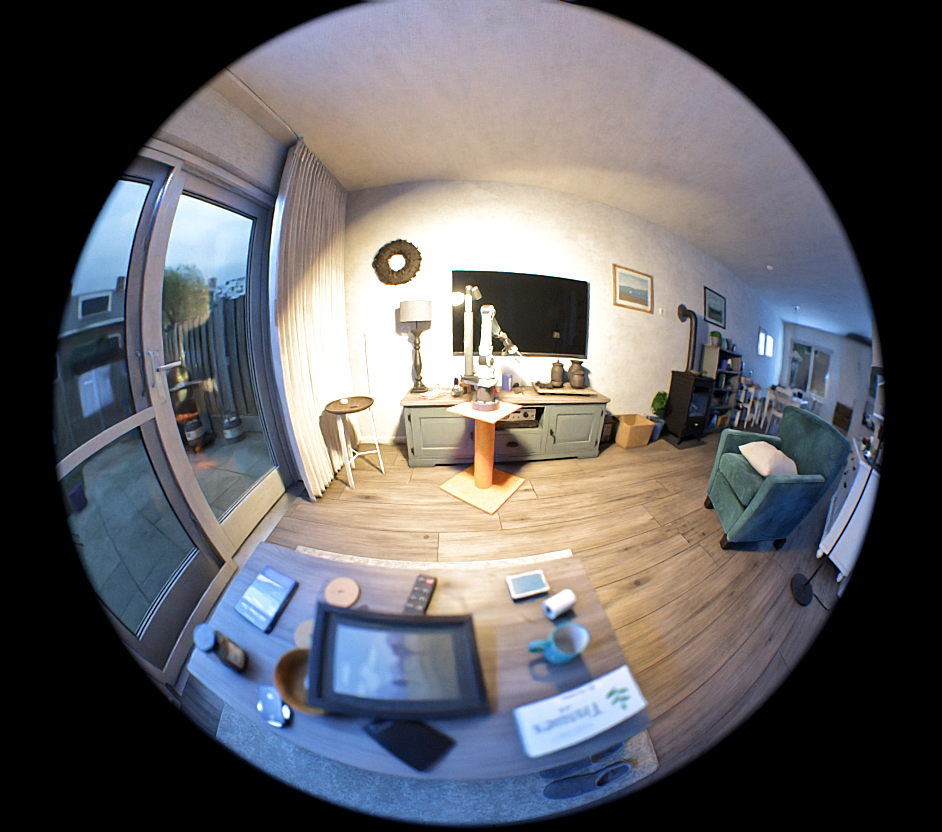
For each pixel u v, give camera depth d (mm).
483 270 1794
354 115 557
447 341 2030
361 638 282
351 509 1353
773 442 725
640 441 2068
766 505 471
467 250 1783
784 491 385
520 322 1948
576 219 1689
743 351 2176
